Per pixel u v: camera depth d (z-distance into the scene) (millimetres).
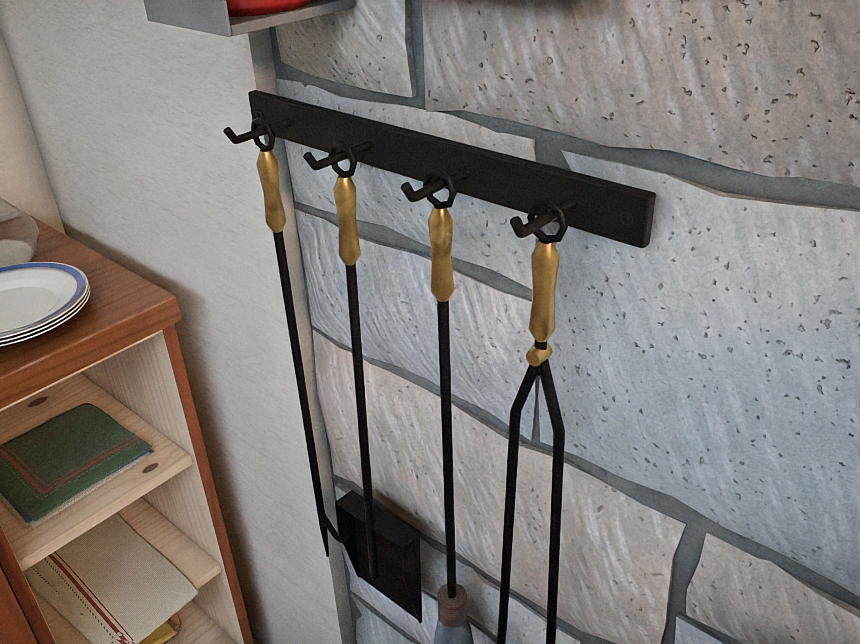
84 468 1119
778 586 630
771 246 505
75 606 1215
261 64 778
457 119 656
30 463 1130
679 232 543
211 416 1223
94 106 1039
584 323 638
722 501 615
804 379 522
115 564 1283
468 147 617
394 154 672
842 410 513
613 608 756
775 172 496
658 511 696
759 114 470
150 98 932
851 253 476
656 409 620
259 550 1332
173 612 1202
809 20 429
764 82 459
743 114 477
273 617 1431
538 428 756
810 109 450
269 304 951
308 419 914
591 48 522
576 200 564
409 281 771
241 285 978
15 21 1090
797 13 432
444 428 732
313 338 958
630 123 537
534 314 586
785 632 633
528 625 896
